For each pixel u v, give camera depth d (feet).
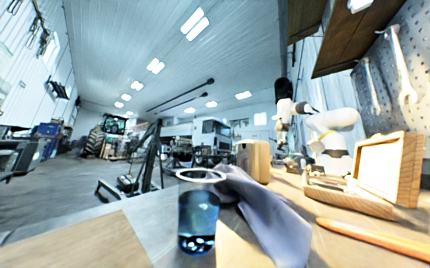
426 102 1.291
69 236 0.293
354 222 0.529
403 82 1.351
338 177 1.822
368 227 0.497
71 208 5.204
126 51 18.258
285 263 0.300
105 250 0.262
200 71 21.720
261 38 14.654
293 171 1.806
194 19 12.929
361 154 1.067
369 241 0.402
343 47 2.145
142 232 0.374
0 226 3.888
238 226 0.440
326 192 0.740
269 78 22.258
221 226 0.432
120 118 33.658
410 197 0.541
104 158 21.937
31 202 5.444
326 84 4.472
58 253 0.247
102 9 12.750
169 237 0.361
